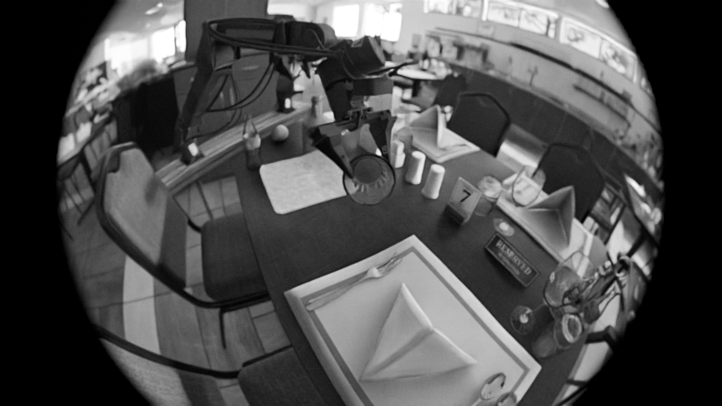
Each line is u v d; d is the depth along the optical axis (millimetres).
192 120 484
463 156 843
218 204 1520
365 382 247
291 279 386
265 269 394
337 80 348
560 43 2542
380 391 236
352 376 254
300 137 837
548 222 558
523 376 222
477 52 3895
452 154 834
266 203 539
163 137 2025
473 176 731
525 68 3439
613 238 1461
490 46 3922
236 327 859
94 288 610
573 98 2751
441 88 2002
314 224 503
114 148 363
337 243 467
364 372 256
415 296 376
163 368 200
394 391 236
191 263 1084
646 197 888
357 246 465
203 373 316
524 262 398
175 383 196
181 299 883
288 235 469
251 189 574
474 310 348
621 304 775
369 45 306
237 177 609
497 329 311
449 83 2011
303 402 363
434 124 984
